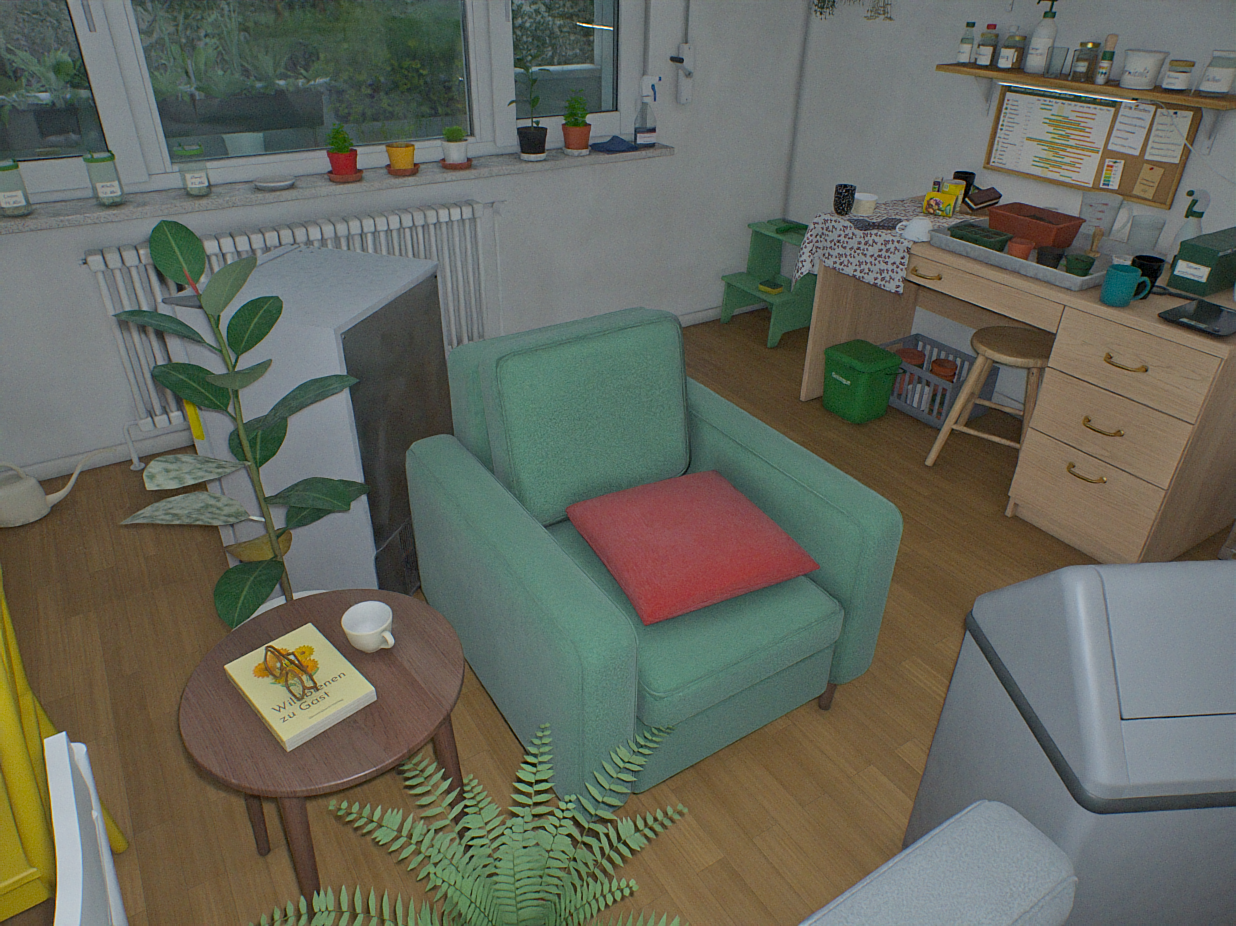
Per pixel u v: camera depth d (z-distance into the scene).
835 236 2.979
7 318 2.563
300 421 1.917
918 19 3.227
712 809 1.774
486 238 3.307
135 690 2.028
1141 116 2.656
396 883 1.621
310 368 1.833
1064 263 2.535
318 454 1.952
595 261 3.632
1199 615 1.110
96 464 2.878
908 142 3.411
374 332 1.916
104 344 2.739
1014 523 2.694
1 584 1.120
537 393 1.739
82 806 0.787
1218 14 2.425
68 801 0.759
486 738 1.923
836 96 3.654
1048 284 2.409
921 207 3.077
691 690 1.521
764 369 3.662
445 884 1.214
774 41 3.633
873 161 3.581
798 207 4.020
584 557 1.799
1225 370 2.104
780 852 1.692
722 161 3.765
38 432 2.747
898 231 2.796
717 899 1.605
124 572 2.406
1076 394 2.397
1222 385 2.137
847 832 1.733
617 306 3.803
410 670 1.419
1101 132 2.769
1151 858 1.154
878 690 2.070
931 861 1.027
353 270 2.084
